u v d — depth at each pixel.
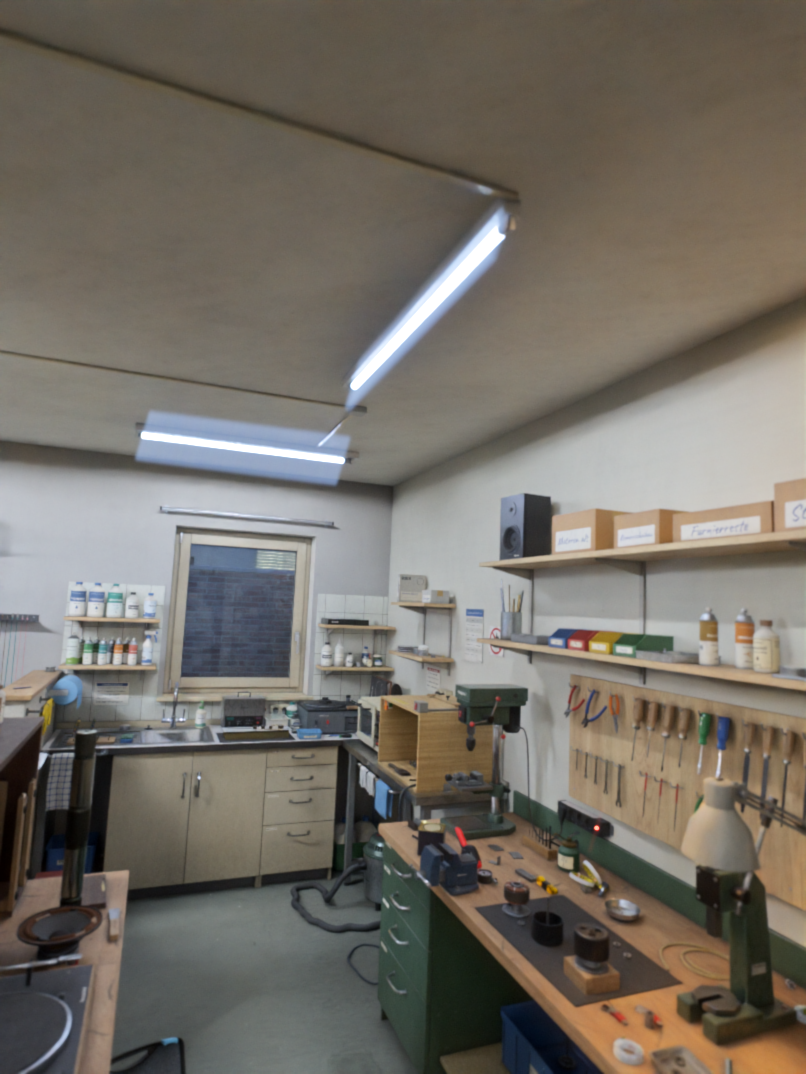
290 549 4.734
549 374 2.490
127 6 1.009
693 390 2.169
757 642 1.676
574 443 2.782
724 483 2.018
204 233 1.628
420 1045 2.249
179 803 3.685
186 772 3.712
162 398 3.007
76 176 1.427
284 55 1.087
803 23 0.988
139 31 1.053
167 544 4.317
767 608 1.842
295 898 3.639
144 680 4.188
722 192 1.386
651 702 2.166
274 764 3.897
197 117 1.236
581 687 2.573
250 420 3.312
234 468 4.522
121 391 2.929
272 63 1.104
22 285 1.950
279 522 4.607
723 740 1.881
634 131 1.223
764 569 1.861
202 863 3.703
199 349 2.392
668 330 2.063
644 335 2.108
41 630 4.003
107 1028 1.407
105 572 4.163
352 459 3.895
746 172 1.321
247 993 2.796
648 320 2.000
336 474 4.605
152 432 3.481
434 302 1.794
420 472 4.410
